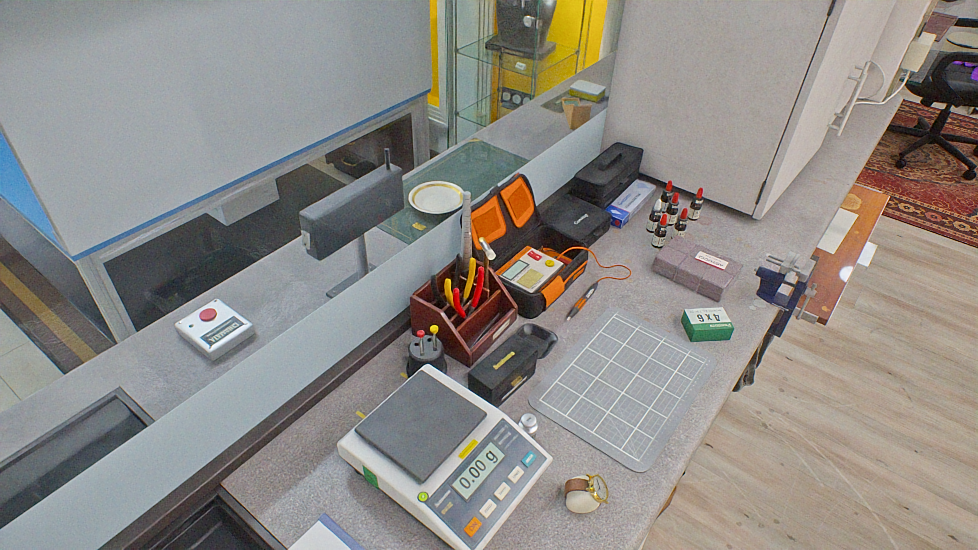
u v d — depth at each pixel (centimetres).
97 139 142.2
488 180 151.8
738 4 118.3
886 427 219.4
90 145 141.6
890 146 376.7
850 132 176.5
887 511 195.0
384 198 109.8
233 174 175.4
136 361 105.6
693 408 101.0
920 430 218.8
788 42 116.3
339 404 99.8
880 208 168.6
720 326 111.0
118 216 154.0
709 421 99.6
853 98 149.6
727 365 108.3
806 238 137.3
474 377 96.7
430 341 103.8
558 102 186.4
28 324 246.4
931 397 230.2
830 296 140.6
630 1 131.2
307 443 94.2
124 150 148.2
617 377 105.2
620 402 101.2
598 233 130.9
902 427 219.6
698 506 194.6
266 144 180.0
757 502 196.2
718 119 132.3
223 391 85.0
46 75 128.7
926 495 199.5
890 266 288.8
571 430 96.8
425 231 135.4
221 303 113.2
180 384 102.1
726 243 135.1
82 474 72.2
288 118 182.2
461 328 105.3
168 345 108.5
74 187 142.7
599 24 253.6
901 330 256.7
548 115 179.8
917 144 355.8
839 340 251.4
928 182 345.8
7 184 172.2
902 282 280.2
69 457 92.2
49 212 140.7
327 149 201.8
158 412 97.8
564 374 105.4
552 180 141.2
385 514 85.8
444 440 85.5
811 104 125.2
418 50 213.3
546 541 83.5
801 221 142.2
